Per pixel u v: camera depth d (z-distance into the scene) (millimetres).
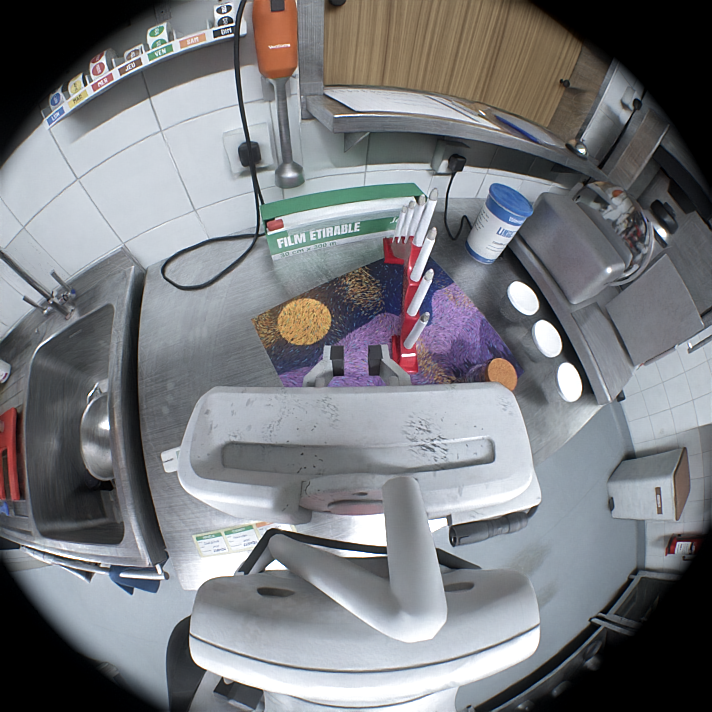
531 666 479
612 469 1068
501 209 375
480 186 611
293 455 116
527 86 337
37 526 183
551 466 1110
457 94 385
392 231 515
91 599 542
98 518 403
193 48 122
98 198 277
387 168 501
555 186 635
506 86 353
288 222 436
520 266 524
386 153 460
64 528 262
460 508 94
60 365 442
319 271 475
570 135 416
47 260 287
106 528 353
